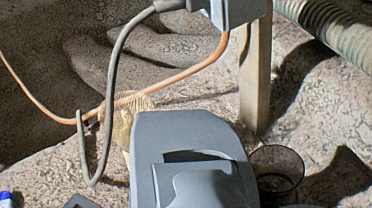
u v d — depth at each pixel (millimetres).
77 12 1448
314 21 555
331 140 544
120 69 1305
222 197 277
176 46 1349
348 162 519
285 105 610
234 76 695
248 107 609
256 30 519
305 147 569
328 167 536
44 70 1428
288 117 602
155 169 320
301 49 600
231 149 346
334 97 540
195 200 277
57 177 612
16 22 1385
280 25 653
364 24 511
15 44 1401
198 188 291
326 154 544
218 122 378
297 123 590
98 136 659
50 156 639
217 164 327
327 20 539
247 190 317
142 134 359
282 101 616
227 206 266
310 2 571
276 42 628
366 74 523
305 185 547
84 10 1452
